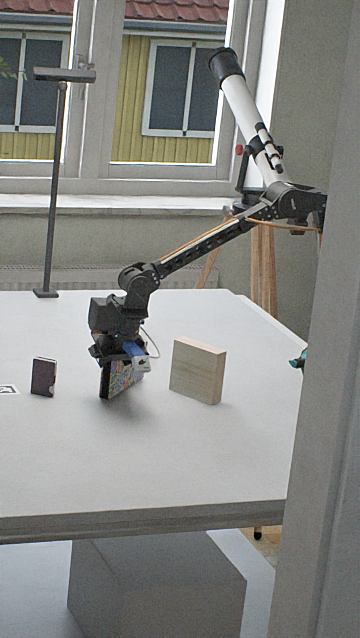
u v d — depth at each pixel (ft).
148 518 9.618
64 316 13.202
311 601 5.662
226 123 17.957
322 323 5.539
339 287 5.409
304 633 5.710
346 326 5.363
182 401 11.491
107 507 9.533
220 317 13.644
